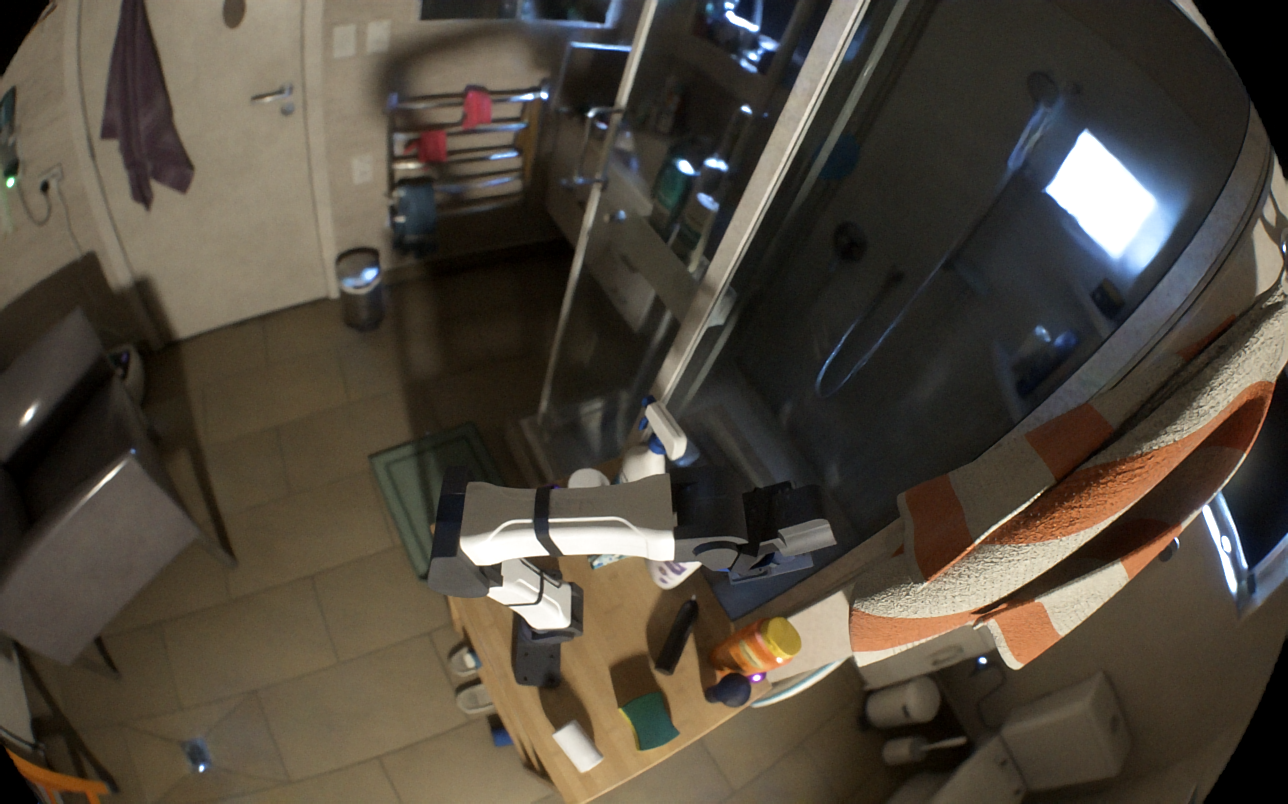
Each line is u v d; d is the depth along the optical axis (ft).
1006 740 3.877
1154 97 1.858
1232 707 1.417
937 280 4.366
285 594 4.488
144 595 3.843
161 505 3.078
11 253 2.798
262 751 3.482
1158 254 2.382
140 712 3.108
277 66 3.913
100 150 3.113
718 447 4.923
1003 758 3.702
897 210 4.496
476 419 6.338
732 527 1.368
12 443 2.413
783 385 6.613
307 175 5.203
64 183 2.969
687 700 2.568
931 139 3.893
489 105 5.312
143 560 3.067
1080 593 1.059
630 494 1.442
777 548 1.519
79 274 3.767
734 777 4.522
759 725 4.924
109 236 3.888
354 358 6.377
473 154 6.276
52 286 3.633
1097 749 2.791
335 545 4.963
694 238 3.109
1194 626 2.295
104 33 2.125
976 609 1.290
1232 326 0.581
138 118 3.008
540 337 7.376
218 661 3.826
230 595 4.264
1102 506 0.914
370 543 5.097
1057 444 1.107
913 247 4.482
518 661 2.464
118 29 2.174
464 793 3.884
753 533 1.422
